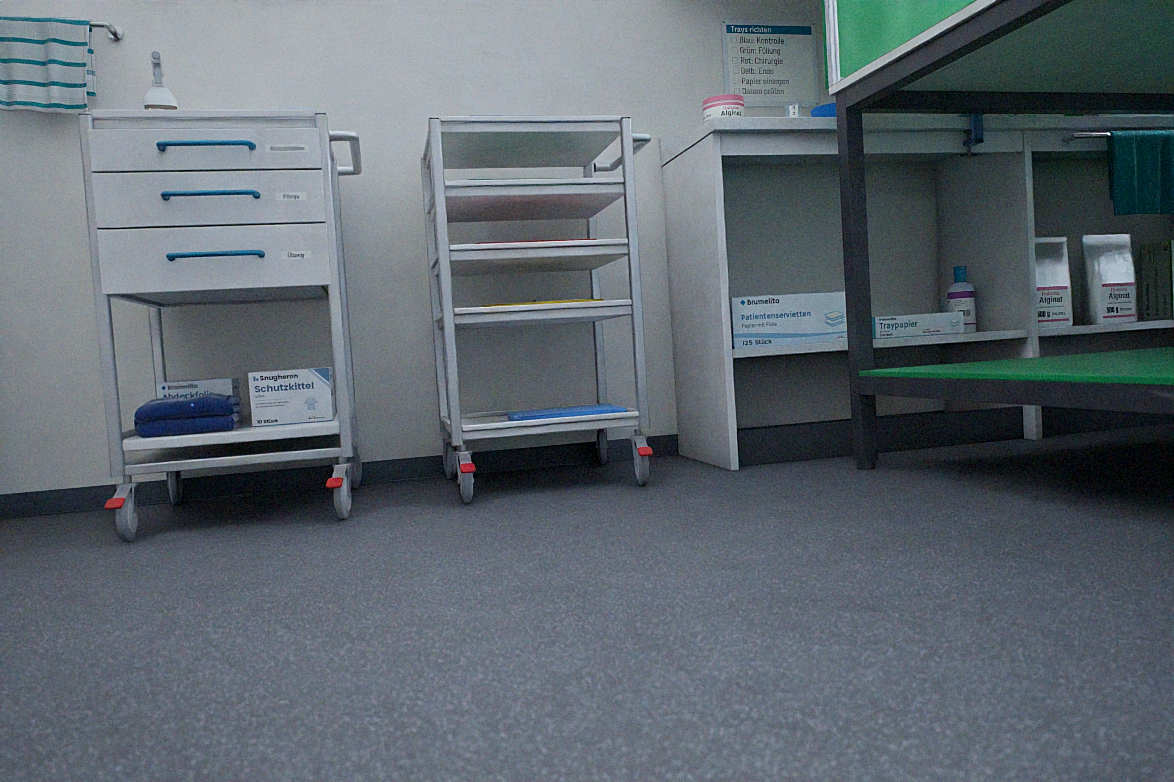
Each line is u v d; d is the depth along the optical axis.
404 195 2.360
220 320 2.264
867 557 1.268
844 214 2.049
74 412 2.193
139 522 1.976
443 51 2.371
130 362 2.219
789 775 0.655
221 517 1.973
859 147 2.023
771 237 2.608
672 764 0.684
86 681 0.957
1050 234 2.831
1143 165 2.349
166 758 0.752
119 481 2.223
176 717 0.841
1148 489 1.623
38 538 1.856
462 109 2.388
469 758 0.716
